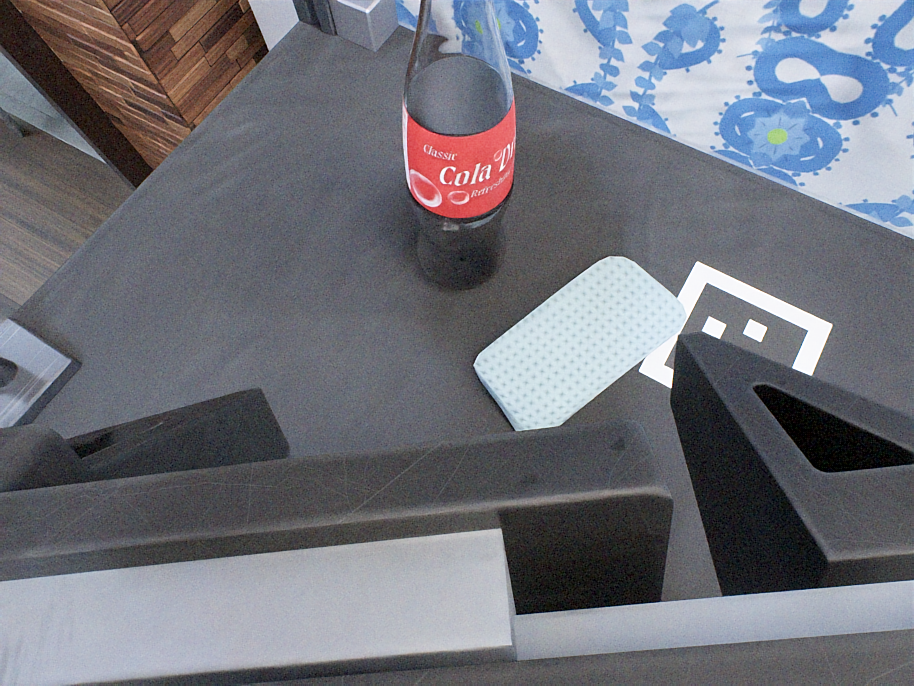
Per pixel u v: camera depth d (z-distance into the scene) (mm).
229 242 377
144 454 65
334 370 340
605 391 330
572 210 377
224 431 84
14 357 337
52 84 990
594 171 389
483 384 329
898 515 57
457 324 349
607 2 338
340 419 329
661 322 322
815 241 363
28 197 1323
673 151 393
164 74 851
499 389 314
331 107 418
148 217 386
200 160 403
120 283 368
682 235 367
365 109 416
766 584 70
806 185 370
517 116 409
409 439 323
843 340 337
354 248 372
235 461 86
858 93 305
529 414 307
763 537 69
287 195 390
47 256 1260
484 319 350
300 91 425
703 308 347
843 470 73
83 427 332
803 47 300
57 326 357
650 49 348
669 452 316
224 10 896
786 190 378
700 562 294
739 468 74
